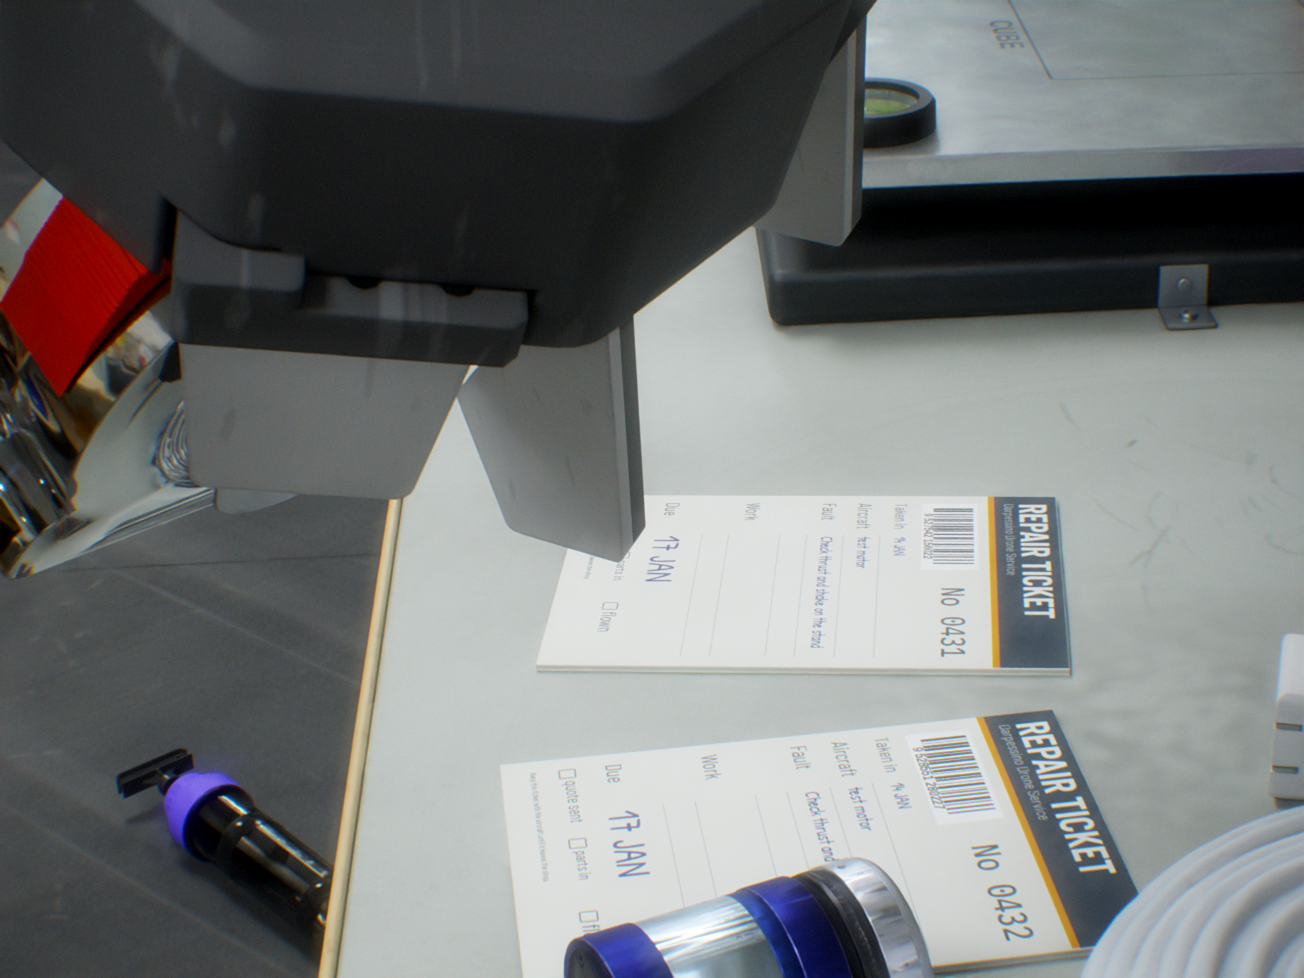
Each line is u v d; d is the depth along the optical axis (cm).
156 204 16.2
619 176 15.8
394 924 61.8
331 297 16.2
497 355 16.6
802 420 86.1
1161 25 103.8
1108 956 51.0
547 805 65.8
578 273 16.5
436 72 15.1
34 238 22.7
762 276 97.7
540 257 16.3
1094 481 81.1
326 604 259.3
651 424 86.4
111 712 242.2
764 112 16.7
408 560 78.5
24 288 23.1
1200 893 52.2
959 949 59.5
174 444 24.7
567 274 16.5
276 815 225.4
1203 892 52.2
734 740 68.6
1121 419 85.1
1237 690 69.5
